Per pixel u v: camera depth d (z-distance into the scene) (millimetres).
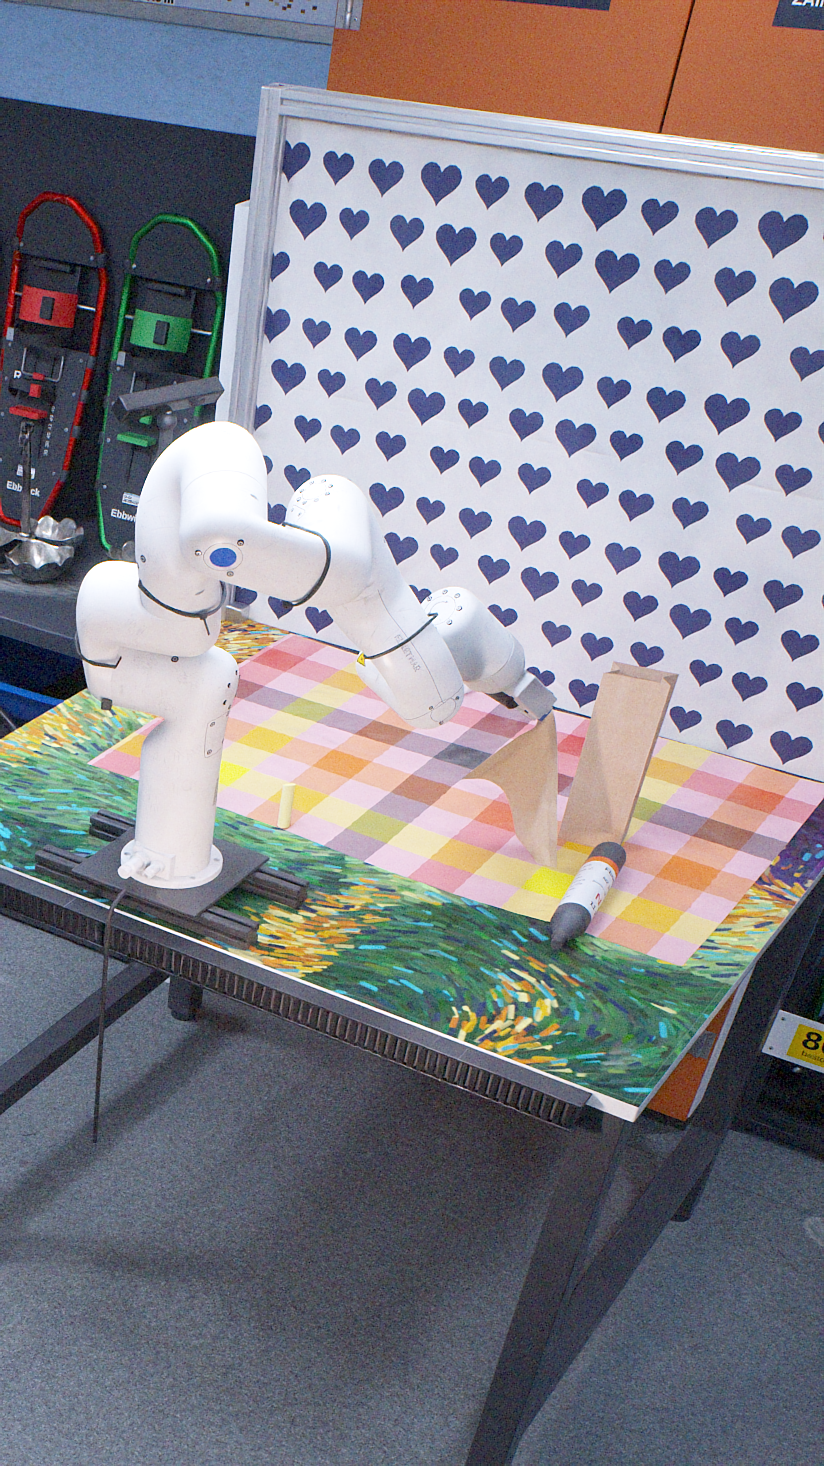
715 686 2452
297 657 2720
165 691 1955
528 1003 2007
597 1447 2572
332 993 2017
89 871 2143
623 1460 2554
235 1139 3101
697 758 2486
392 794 2384
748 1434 2600
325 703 2597
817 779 2446
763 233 2110
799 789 2422
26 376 3396
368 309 2432
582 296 2264
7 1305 2765
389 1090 3223
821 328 2131
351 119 2276
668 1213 2660
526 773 2207
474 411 2427
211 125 3003
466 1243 2906
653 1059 1929
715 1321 2780
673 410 2278
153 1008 3407
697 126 2208
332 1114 3164
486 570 2548
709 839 2306
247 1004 2063
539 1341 2165
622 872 2237
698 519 2337
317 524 1700
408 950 2087
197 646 1884
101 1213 2940
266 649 2740
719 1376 2689
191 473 1699
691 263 2171
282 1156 3068
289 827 2308
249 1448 2551
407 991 2020
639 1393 2657
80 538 3350
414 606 1833
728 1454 2569
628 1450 2569
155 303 3199
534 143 2169
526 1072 1910
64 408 3376
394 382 2469
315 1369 2676
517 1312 2158
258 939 2097
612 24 2199
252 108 2948
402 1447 2561
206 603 1834
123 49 3016
